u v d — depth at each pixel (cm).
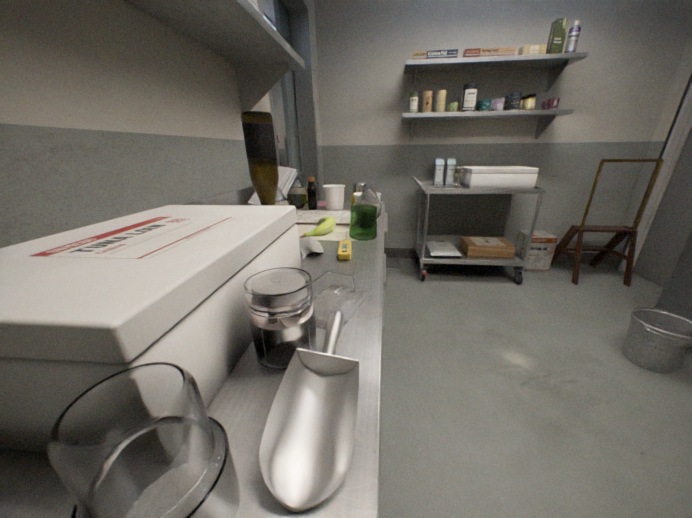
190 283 25.2
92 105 58.2
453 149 255.5
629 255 234.4
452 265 282.3
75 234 37.9
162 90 76.1
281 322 30.0
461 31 222.2
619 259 265.5
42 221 50.3
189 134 87.1
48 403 21.4
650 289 230.4
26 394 21.3
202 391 27.3
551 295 222.7
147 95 71.4
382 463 104.6
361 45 232.6
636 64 218.8
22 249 32.1
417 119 241.3
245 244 35.4
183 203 83.4
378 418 27.0
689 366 149.2
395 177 270.3
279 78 112.1
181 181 84.3
